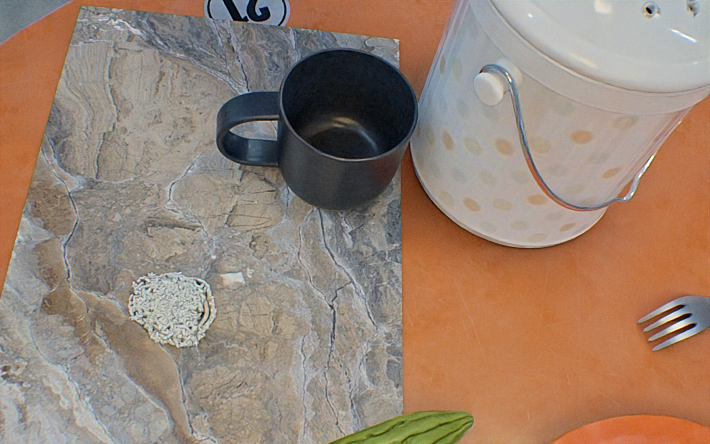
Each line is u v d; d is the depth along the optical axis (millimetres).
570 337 496
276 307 475
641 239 542
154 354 449
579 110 388
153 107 536
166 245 485
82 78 540
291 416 443
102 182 501
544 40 363
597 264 527
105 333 451
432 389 465
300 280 487
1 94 525
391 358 470
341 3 614
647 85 360
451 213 518
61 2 1537
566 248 529
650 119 392
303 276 488
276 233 501
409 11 621
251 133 537
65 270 467
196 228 494
